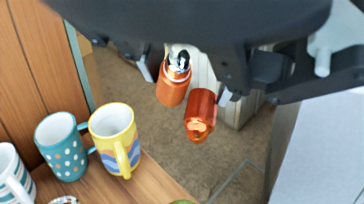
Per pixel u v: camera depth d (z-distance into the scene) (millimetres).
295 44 96
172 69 141
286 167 898
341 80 69
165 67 146
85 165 422
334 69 67
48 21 374
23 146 418
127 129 374
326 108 702
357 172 801
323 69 68
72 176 401
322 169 847
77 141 391
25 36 352
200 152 1627
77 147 392
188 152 1632
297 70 88
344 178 838
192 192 1403
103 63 2583
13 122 386
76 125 394
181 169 1530
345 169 812
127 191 398
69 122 419
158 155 1622
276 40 66
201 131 152
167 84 149
